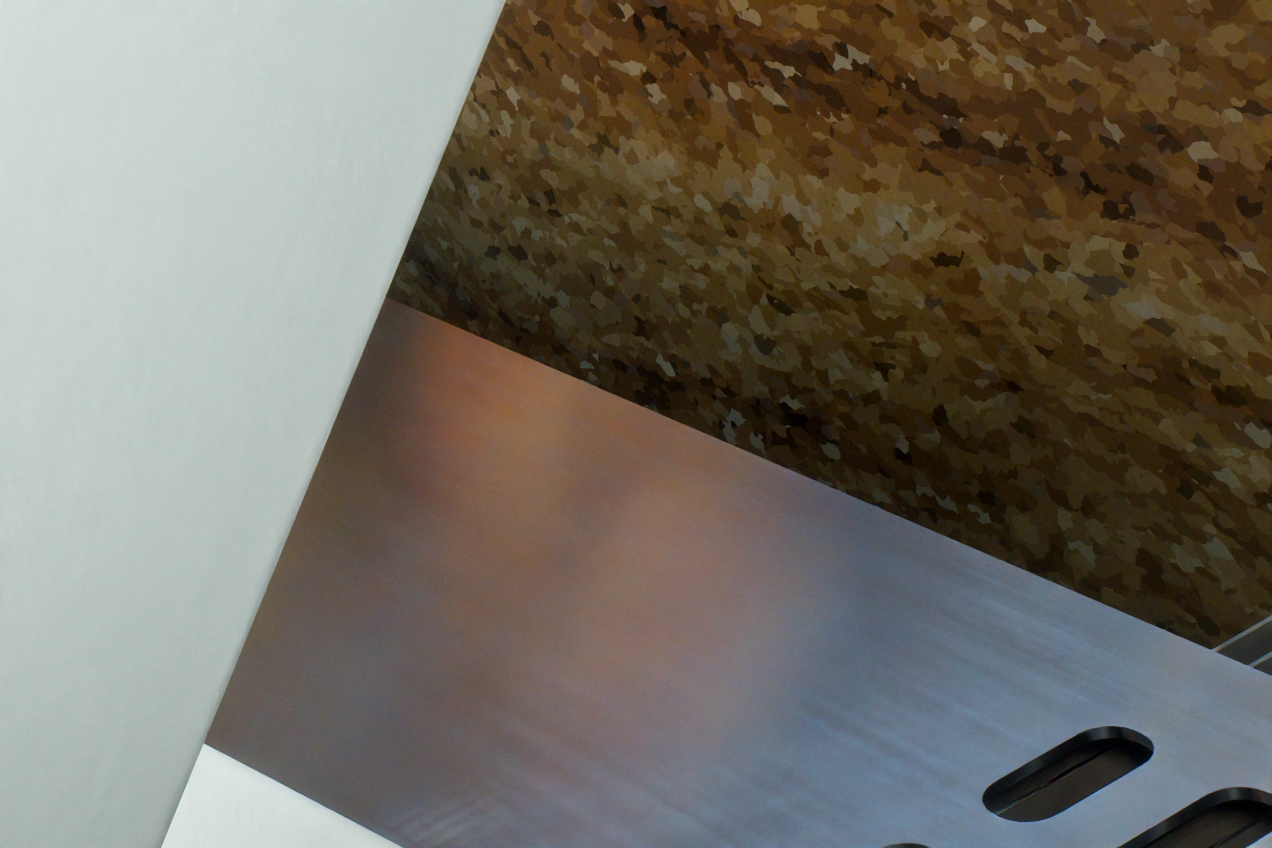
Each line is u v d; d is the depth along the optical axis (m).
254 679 0.324
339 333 0.061
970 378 0.440
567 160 0.512
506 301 0.547
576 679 0.309
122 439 0.055
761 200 0.468
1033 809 0.298
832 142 0.448
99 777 0.058
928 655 0.298
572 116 0.506
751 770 0.287
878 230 0.446
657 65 0.479
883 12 0.427
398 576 0.336
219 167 0.056
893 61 0.429
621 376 0.523
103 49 0.052
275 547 0.061
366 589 0.335
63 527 0.055
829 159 0.450
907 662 0.297
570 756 0.297
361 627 0.328
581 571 0.328
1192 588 0.416
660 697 0.302
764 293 0.477
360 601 0.333
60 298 0.053
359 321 0.061
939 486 0.457
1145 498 0.417
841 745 0.288
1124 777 0.273
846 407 0.470
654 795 0.288
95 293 0.054
